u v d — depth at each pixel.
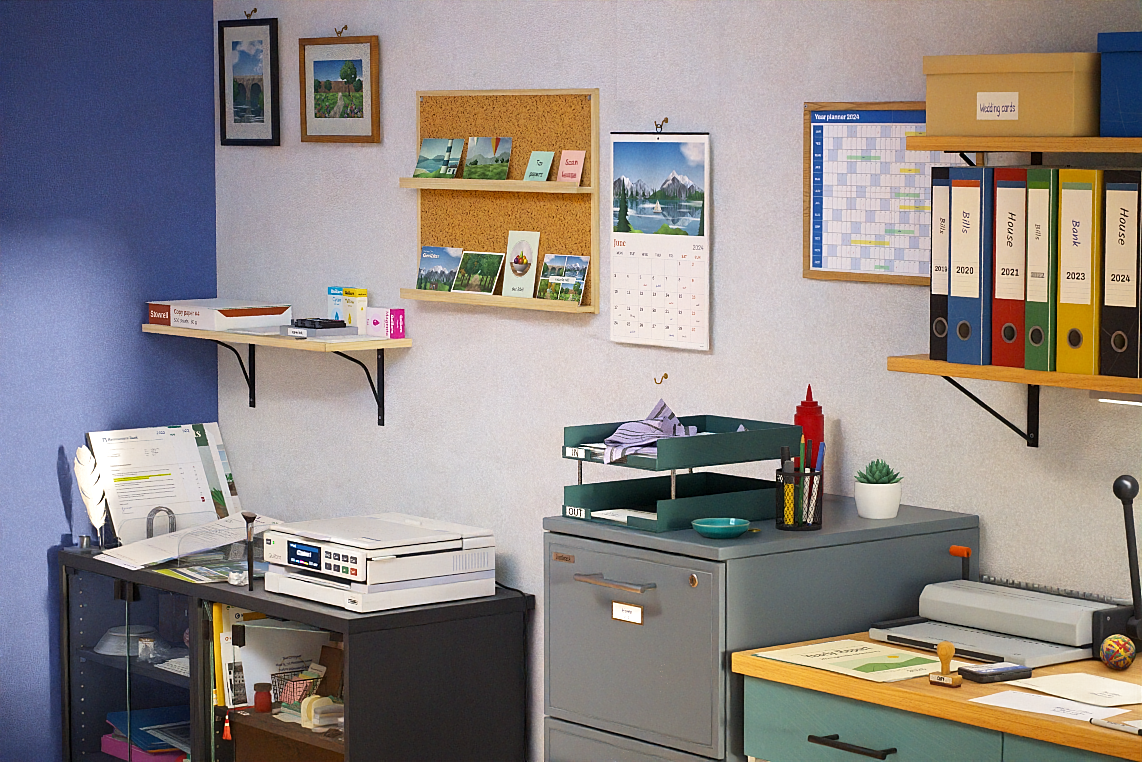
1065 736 4.166
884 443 5.311
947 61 4.789
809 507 4.945
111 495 6.841
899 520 5.044
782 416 5.521
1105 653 4.555
